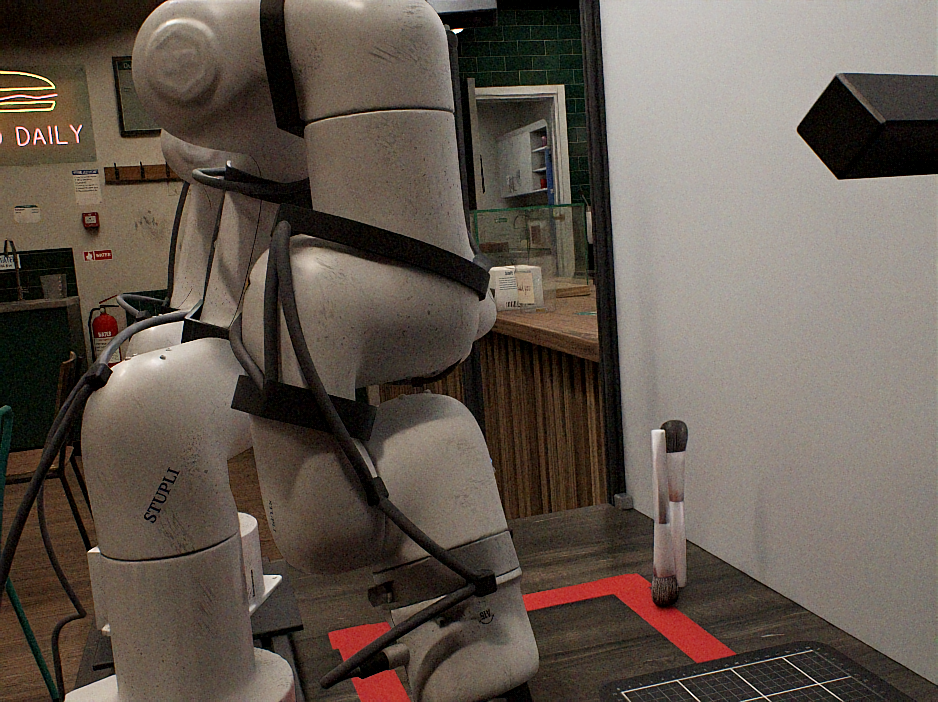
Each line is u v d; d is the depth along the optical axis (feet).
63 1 17.870
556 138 20.876
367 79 1.424
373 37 1.417
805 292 2.701
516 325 6.972
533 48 20.501
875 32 2.319
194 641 1.674
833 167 1.034
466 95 17.406
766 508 3.018
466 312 1.540
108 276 18.636
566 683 2.522
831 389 2.636
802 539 2.848
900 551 2.439
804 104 2.612
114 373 1.642
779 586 2.995
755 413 3.018
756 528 3.087
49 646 8.929
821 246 2.609
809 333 2.704
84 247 18.455
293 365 1.384
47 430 17.053
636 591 3.105
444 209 1.494
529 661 1.553
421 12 1.458
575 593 3.125
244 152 1.691
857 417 2.543
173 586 1.650
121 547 1.643
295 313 1.363
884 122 0.975
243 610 1.768
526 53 20.471
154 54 1.485
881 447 2.465
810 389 2.728
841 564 2.680
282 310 1.391
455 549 1.494
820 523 2.753
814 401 2.716
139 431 1.599
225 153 2.580
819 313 2.650
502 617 1.539
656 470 2.914
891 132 0.990
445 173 1.496
